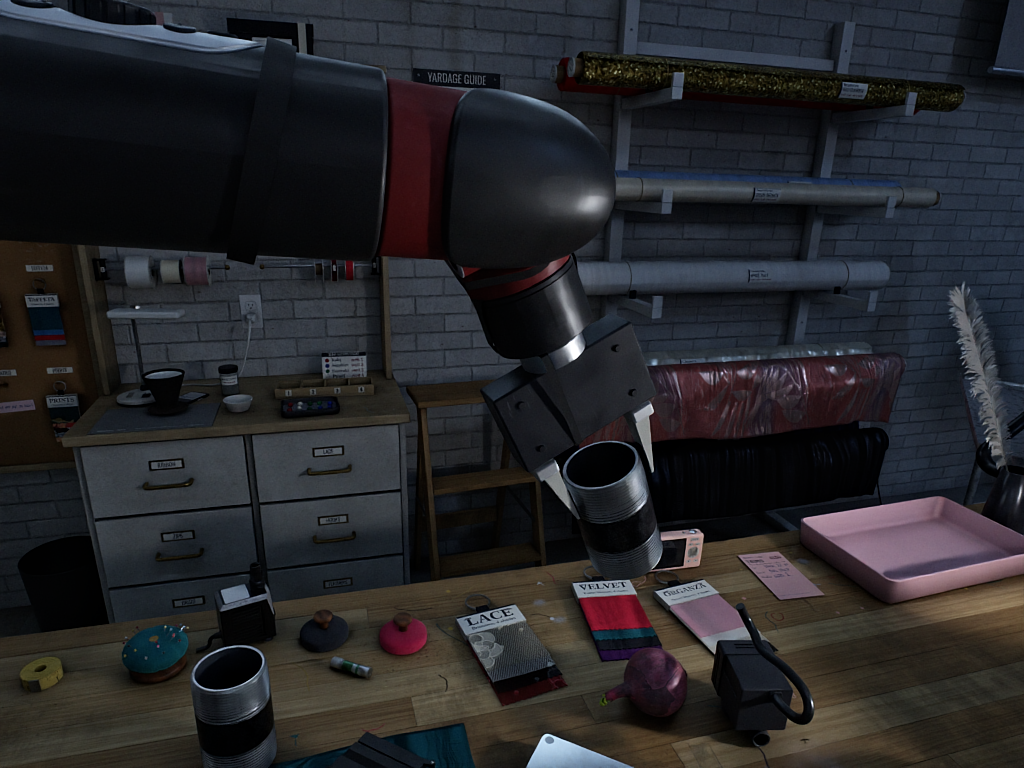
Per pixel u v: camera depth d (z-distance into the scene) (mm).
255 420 1923
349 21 2079
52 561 2249
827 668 839
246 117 259
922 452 3385
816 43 2527
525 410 522
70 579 2085
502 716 753
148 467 1861
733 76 2103
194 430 1851
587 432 550
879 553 1101
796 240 2780
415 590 981
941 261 3028
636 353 541
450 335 2499
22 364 2111
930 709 775
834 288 2635
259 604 859
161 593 1989
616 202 2432
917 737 735
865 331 3034
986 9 2681
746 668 723
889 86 2268
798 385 2538
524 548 2356
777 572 1047
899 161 2796
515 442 529
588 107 2369
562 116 331
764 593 993
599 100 2372
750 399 2498
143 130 248
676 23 2359
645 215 2560
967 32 2690
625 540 596
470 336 2522
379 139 279
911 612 955
